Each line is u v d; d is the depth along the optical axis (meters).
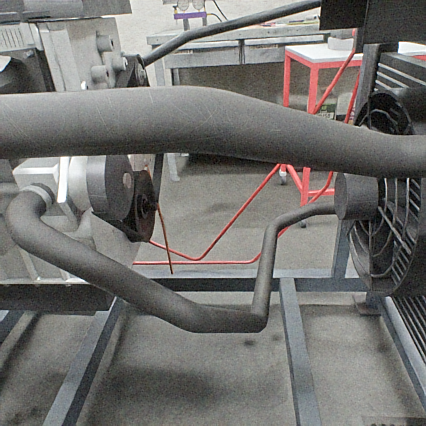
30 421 1.017
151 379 1.108
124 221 0.662
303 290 1.262
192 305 0.494
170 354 1.185
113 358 1.186
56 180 0.493
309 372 0.916
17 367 1.179
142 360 1.171
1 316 1.163
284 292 1.175
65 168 0.491
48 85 0.504
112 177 0.484
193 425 0.977
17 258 0.658
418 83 0.607
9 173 0.633
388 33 0.402
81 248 0.451
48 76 0.511
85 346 1.035
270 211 1.958
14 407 1.057
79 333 1.289
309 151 0.256
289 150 0.246
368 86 0.822
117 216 0.514
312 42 1.877
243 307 1.348
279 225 1.035
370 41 0.408
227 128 0.212
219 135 0.212
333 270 1.207
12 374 1.157
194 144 0.214
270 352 1.166
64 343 1.254
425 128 0.501
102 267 0.452
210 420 0.986
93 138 0.212
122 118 0.206
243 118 0.215
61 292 0.733
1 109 0.213
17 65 0.483
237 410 1.006
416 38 0.403
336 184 0.710
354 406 0.994
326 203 1.007
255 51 1.919
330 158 0.273
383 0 0.386
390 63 0.721
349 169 0.297
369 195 0.631
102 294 0.729
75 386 0.924
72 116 0.208
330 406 0.999
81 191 0.505
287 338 1.028
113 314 1.174
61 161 0.493
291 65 2.466
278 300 1.368
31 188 0.476
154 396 1.059
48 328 1.320
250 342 1.206
